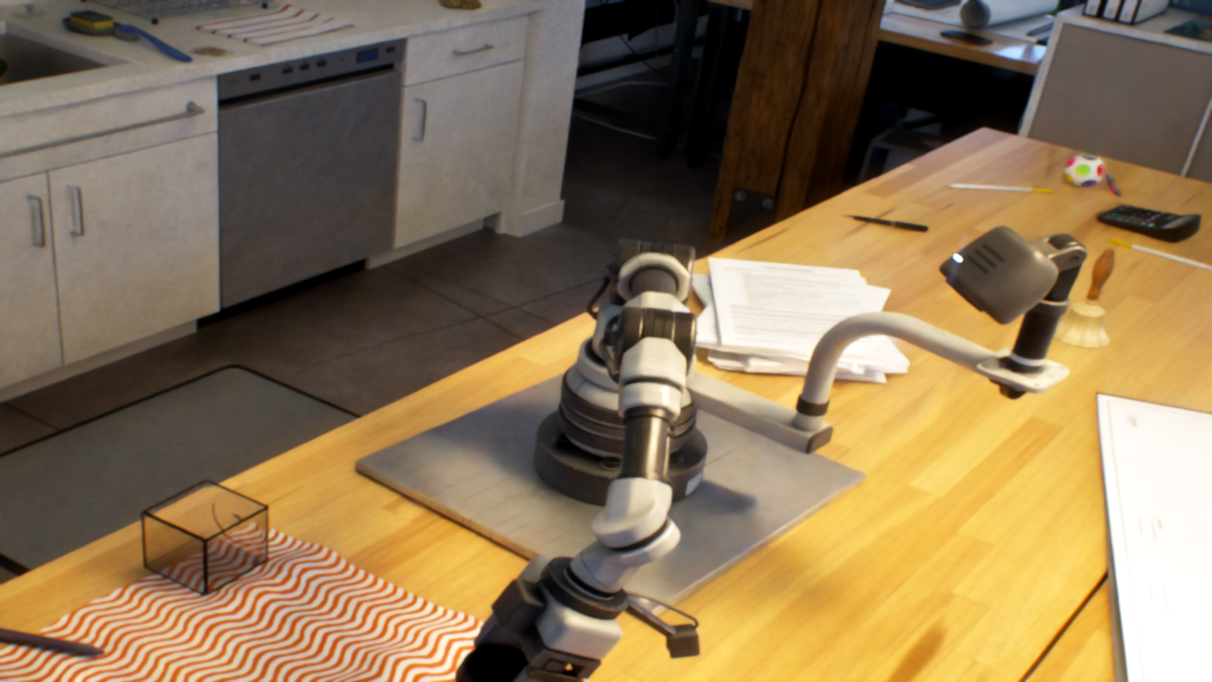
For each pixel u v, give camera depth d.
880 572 1.482
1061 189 2.697
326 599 1.348
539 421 1.668
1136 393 1.929
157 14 3.460
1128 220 2.528
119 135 3.140
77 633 1.268
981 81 4.631
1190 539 1.567
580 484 1.509
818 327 1.914
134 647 1.259
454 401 1.720
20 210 3.015
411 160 3.991
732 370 1.870
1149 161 3.640
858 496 1.615
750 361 1.852
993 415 1.828
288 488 1.514
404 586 1.379
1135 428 1.820
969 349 1.272
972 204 2.568
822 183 4.501
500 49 4.100
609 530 1.073
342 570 1.390
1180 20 3.683
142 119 3.172
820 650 1.354
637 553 1.073
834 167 4.531
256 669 1.249
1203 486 1.692
